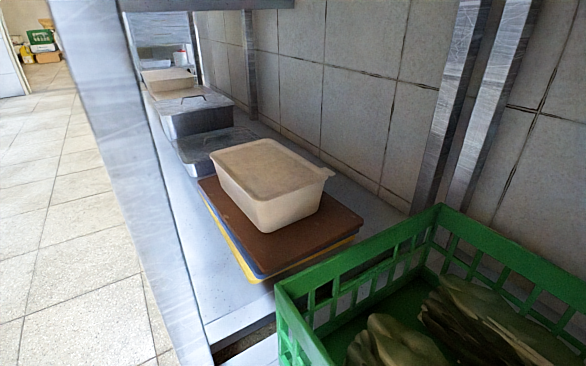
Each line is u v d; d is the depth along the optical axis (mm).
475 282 617
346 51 896
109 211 1180
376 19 768
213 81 2178
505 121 569
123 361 668
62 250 985
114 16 185
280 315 400
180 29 3063
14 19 5404
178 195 920
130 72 203
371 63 824
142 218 254
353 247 434
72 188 1338
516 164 573
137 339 714
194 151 1050
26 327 738
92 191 1314
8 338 708
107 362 666
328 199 817
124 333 727
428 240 569
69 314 773
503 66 490
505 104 532
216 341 510
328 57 977
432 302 466
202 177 1020
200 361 382
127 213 245
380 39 774
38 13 5562
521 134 551
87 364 661
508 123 565
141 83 3360
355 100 921
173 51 3487
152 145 232
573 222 515
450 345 427
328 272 421
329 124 1074
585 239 505
